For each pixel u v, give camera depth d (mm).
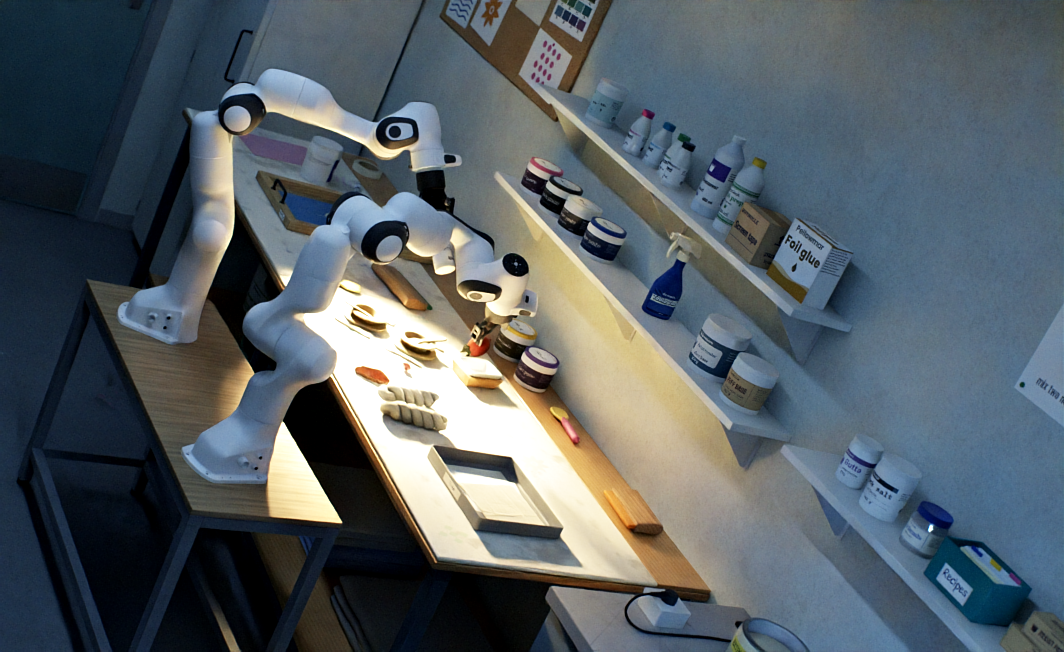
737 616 3331
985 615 2663
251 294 5383
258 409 3359
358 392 3643
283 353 3304
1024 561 2767
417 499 3269
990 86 3074
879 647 3025
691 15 4038
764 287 3269
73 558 3760
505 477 3557
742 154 3589
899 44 3329
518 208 4384
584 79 4439
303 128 5535
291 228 4469
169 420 3493
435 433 3620
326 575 4042
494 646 4082
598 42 4414
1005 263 2949
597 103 4093
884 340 3188
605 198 4214
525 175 4318
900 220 3218
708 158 3845
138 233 6000
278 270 4149
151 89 5967
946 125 3159
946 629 2889
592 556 3383
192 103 5747
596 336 4113
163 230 5307
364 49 5480
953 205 3097
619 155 3860
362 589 3869
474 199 4866
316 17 5342
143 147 6072
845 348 3283
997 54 3075
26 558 3902
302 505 3401
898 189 3242
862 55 3426
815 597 3206
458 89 5123
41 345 4989
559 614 3044
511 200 4661
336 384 3661
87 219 6112
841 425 3246
